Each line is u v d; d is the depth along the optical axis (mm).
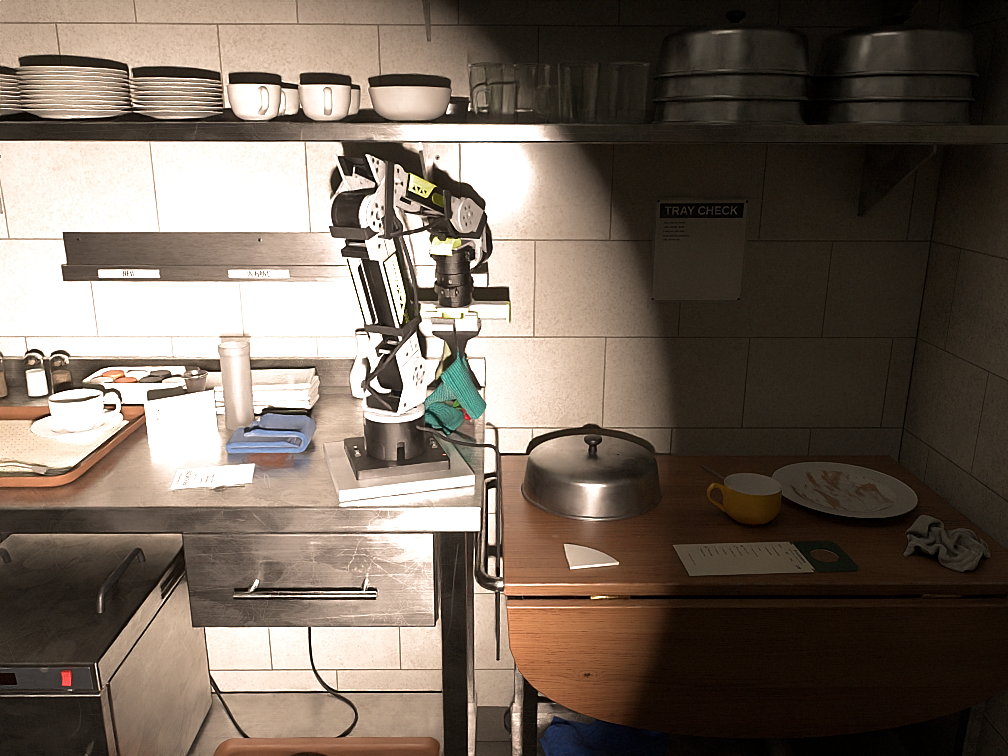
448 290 1353
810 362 1743
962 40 1320
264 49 1560
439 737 1765
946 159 1618
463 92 1585
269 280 1652
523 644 1238
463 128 1316
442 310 1377
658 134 1322
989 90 1479
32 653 1330
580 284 1691
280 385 1537
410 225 1654
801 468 1620
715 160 1625
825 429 1785
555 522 1433
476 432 1458
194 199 1636
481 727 1986
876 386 1759
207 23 1546
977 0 1516
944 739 1624
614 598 1241
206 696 1811
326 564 1196
